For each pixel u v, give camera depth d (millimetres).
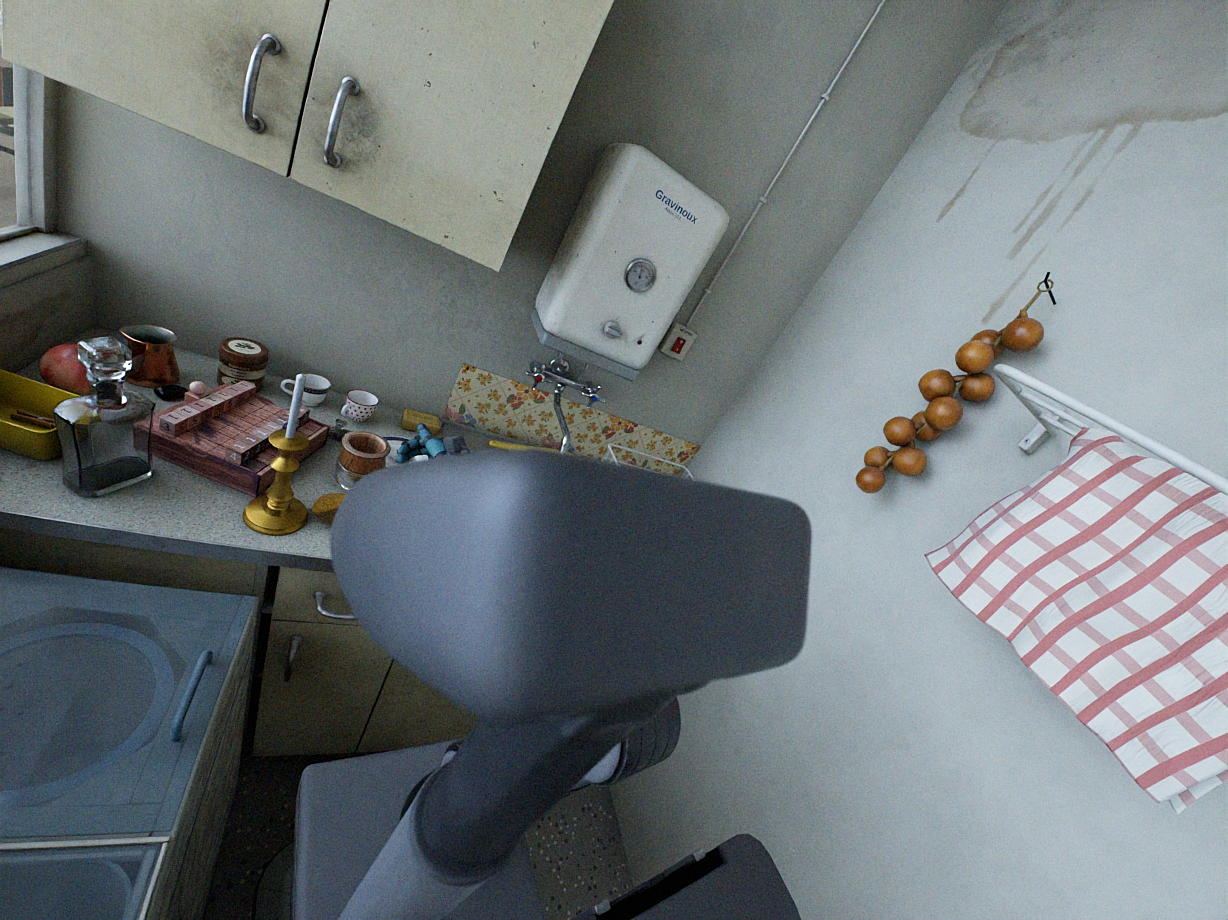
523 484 82
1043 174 794
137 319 800
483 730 157
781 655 126
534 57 567
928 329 931
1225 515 376
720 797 1068
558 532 82
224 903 806
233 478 665
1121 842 510
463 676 77
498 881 546
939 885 663
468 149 609
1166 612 398
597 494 88
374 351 986
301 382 569
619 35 776
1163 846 476
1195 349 570
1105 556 451
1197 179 595
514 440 1246
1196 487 400
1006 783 635
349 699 934
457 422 1154
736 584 113
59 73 427
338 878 472
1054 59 808
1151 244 635
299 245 822
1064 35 797
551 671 79
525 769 131
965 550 560
